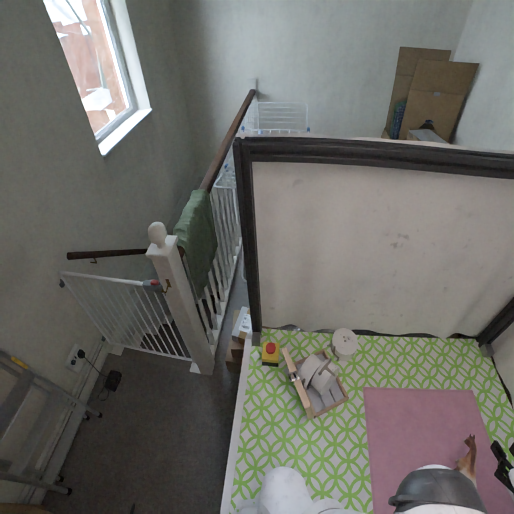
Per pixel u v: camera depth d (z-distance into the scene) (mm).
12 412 1026
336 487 758
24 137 1140
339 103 2710
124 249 2080
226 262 2151
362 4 2098
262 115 2946
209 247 1540
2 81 1014
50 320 1371
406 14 2074
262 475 799
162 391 1700
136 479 1359
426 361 994
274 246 853
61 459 1246
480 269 792
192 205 1363
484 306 919
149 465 1408
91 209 1671
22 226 1173
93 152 1636
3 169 1056
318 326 1116
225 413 1598
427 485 286
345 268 886
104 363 1837
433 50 2184
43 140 1248
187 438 1507
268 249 865
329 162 597
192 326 1367
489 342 966
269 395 970
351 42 2314
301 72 2581
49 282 1359
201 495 1309
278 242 843
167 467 1403
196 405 1636
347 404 925
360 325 1097
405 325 1036
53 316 1393
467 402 871
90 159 1616
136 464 1411
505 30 1595
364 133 2862
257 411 935
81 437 1502
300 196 738
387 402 912
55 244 1390
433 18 2048
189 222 1284
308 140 596
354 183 681
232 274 2284
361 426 871
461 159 534
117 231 1974
